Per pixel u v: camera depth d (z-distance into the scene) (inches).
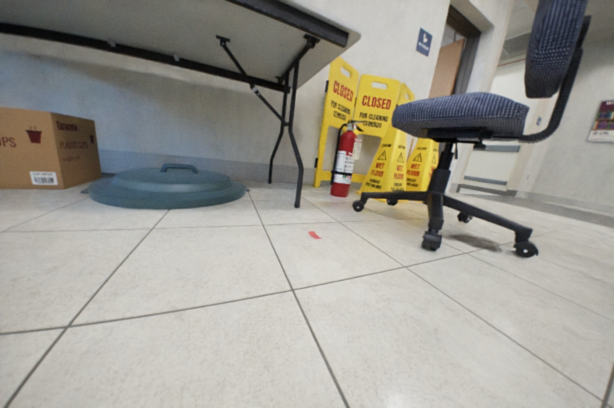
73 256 12.60
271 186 49.97
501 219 24.09
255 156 54.56
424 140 55.37
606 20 97.32
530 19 91.52
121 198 22.39
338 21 23.73
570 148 131.51
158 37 31.49
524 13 88.88
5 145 21.84
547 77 18.28
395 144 47.61
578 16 13.66
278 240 19.62
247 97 49.19
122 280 11.25
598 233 43.50
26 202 19.99
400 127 30.48
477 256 21.53
